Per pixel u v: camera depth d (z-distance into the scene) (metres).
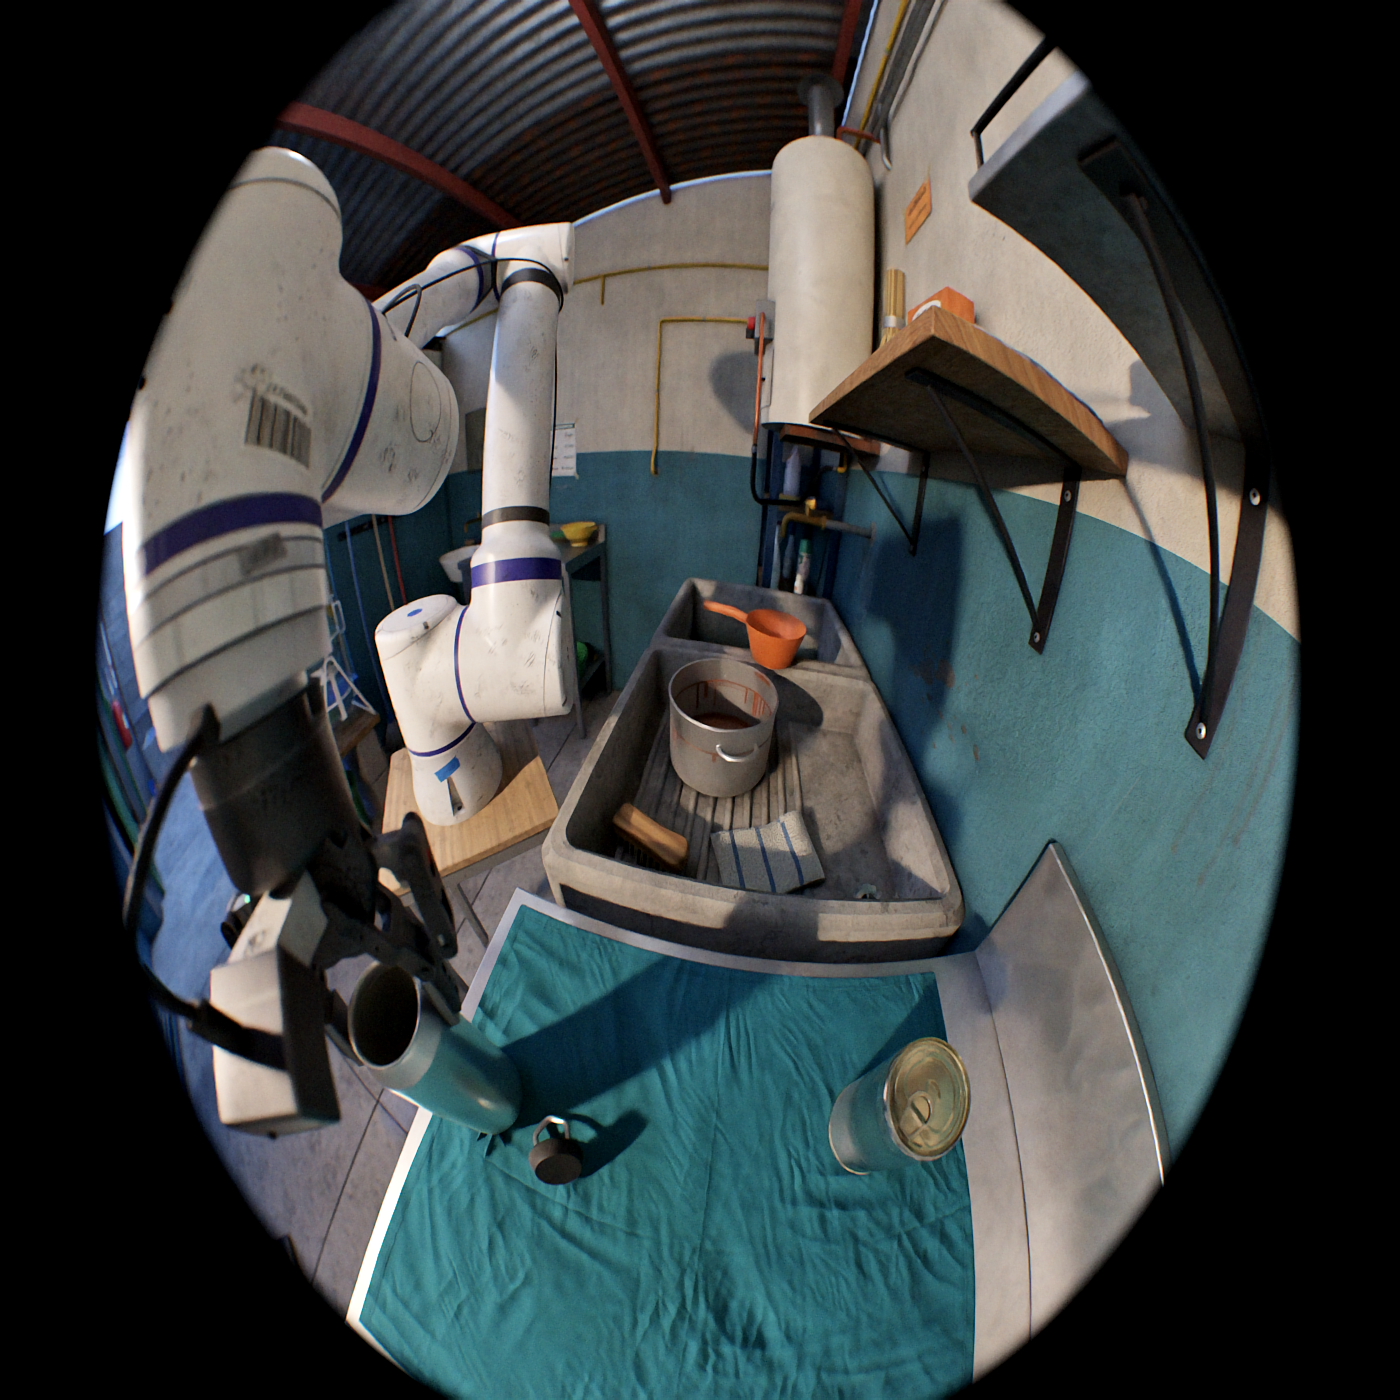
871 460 0.860
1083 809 0.175
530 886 1.229
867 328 0.665
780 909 0.354
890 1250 0.080
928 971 0.274
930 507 0.536
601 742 0.559
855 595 1.000
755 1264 0.096
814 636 1.295
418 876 0.108
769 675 0.804
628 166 0.907
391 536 1.567
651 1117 0.190
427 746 0.437
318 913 0.065
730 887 0.382
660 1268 0.094
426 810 0.463
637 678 0.722
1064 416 0.125
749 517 1.837
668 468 1.801
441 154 0.416
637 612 2.172
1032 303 0.179
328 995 0.075
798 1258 0.095
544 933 0.307
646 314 1.464
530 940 0.297
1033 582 0.272
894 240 0.510
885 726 0.648
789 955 0.373
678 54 0.360
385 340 0.087
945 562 0.488
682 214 1.189
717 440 1.701
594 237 1.276
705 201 1.141
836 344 0.667
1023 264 0.167
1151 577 0.101
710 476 1.784
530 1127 0.163
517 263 0.350
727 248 1.254
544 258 0.366
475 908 1.093
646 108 0.594
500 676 0.435
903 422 0.387
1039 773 0.248
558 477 1.900
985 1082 0.162
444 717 0.438
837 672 0.819
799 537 1.830
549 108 0.468
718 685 0.787
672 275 1.356
